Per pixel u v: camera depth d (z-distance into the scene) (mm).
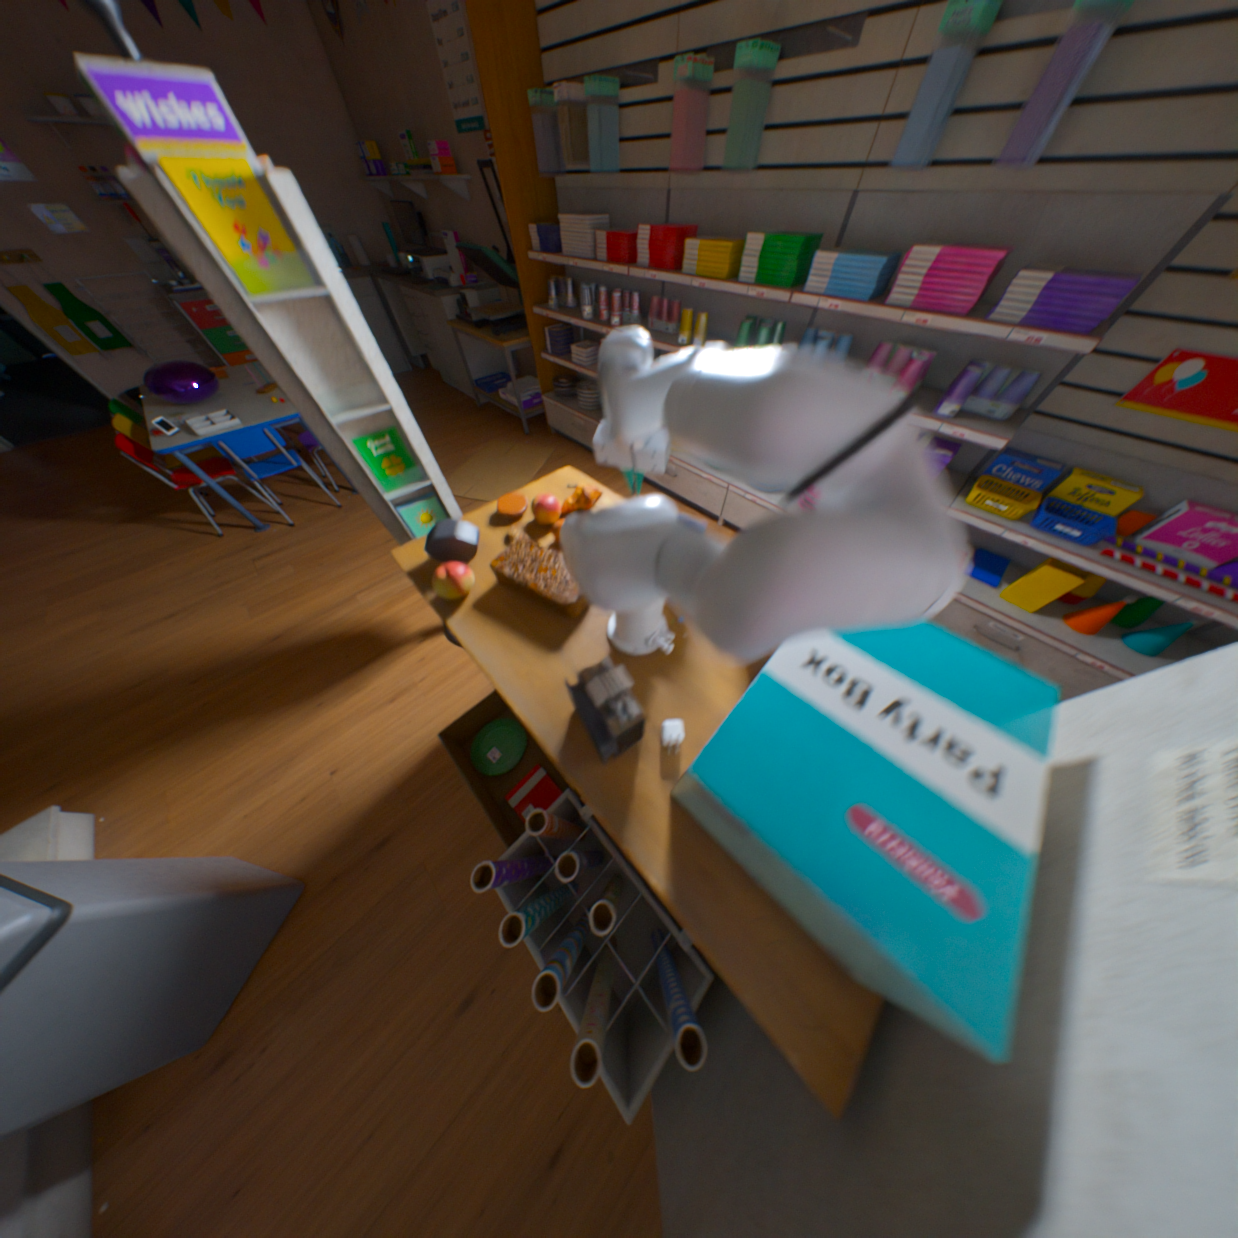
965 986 261
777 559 170
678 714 585
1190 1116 198
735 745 372
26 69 2273
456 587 703
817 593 170
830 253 1250
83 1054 695
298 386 812
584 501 923
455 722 1276
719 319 1899
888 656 441
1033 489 1338
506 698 604
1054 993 283
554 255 2093
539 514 860
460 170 2639
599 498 984
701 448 274
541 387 2827
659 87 1525
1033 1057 268
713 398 243
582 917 892
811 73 1215
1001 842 317
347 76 2937
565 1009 660
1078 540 1220
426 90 2442
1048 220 1057
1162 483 1181
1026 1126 247
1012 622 1398
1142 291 1015
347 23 2607
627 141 1729
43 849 1088
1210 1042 208
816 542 170
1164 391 1078
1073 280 943
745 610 183
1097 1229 198
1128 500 1191
